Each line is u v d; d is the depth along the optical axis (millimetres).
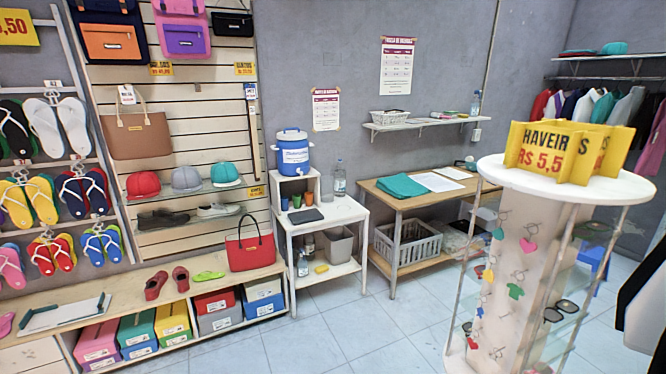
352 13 2008
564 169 642
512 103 2987
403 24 2194
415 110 2505
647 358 1835
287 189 2246
